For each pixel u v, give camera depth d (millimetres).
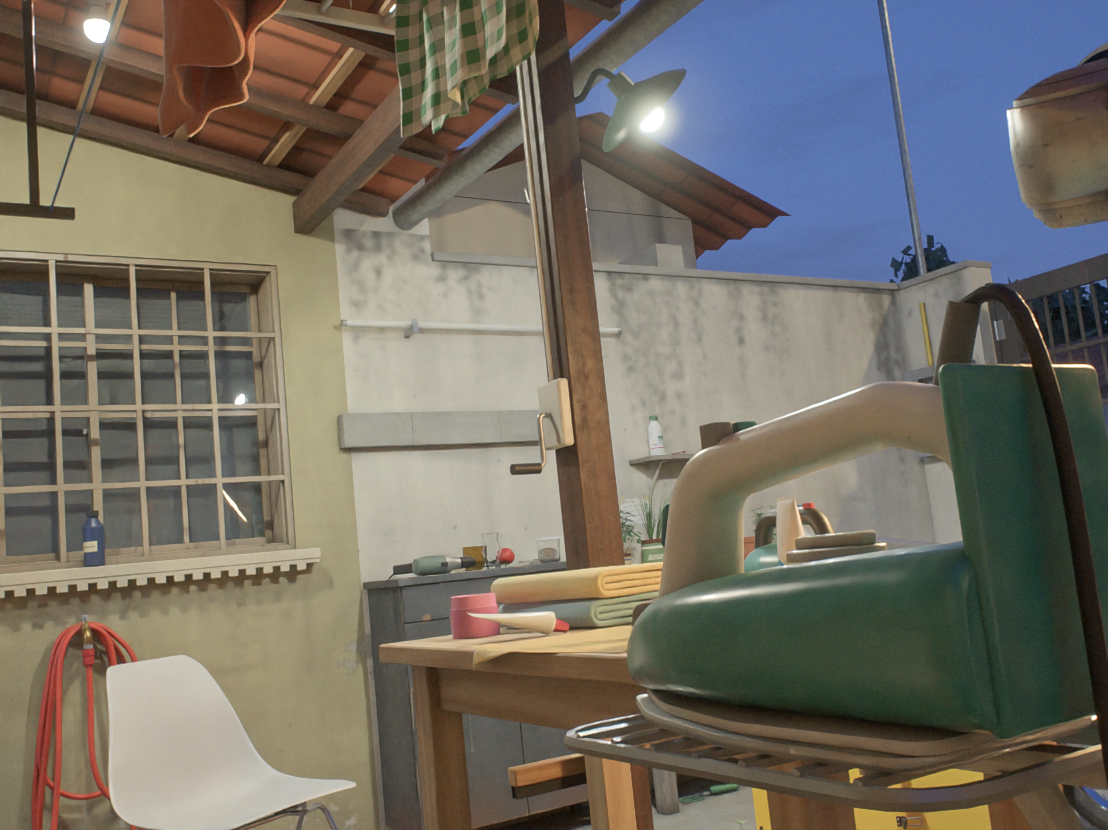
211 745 2635
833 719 419
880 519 5052
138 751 2464
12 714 3089
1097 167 503
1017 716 343
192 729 2609
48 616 3179
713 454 503
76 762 3153
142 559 3347
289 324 3713
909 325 5337
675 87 2360
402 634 3425
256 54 3023
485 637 1712
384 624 3555
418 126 2062
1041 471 371
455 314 4058
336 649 3609
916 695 355
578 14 2742
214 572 3380
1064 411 366
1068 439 363
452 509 3916
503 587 1841
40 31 2869
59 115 3344
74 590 3226
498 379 4107
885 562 378
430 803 1722
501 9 1793
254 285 3842
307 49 2981
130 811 2365
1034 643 354
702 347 4662
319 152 3595
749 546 4179
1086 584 354
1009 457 363
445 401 3975
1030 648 352
